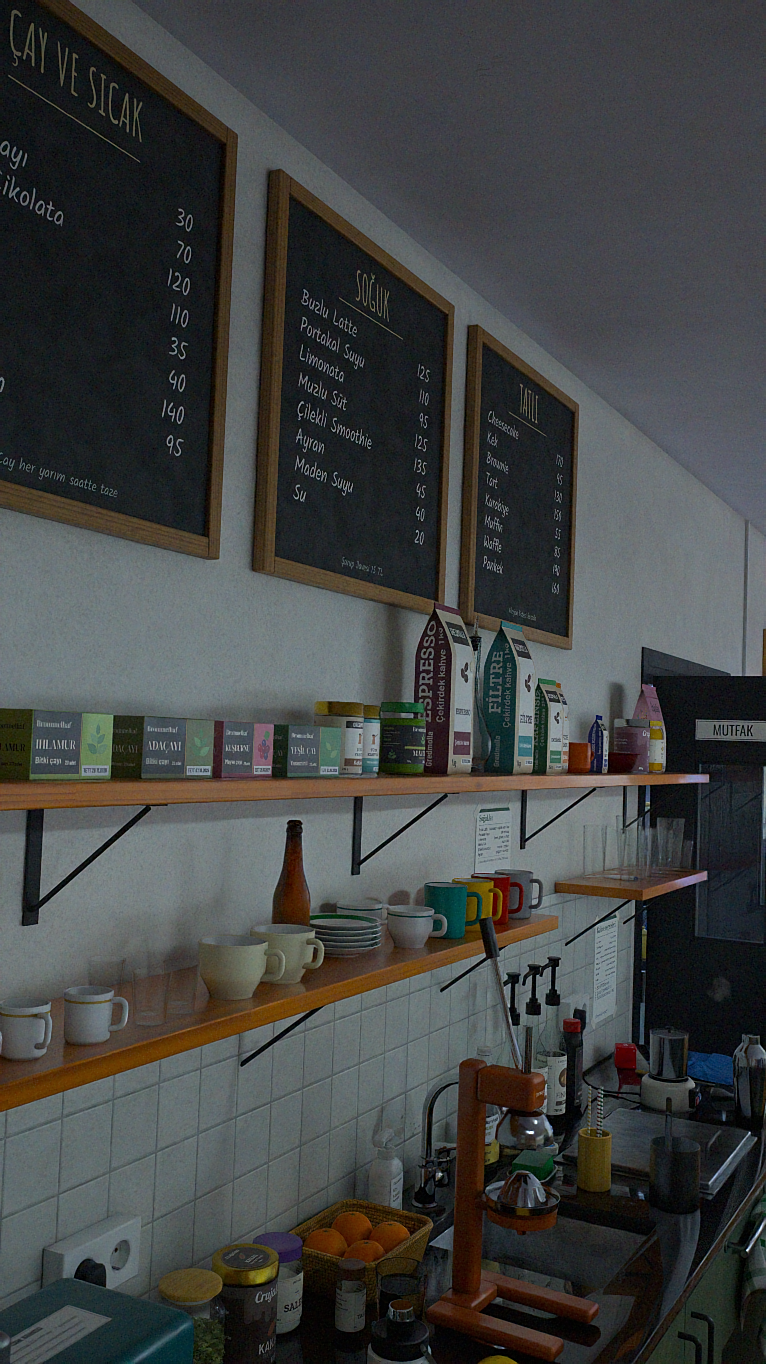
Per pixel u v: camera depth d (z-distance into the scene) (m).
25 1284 1.536
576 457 3.276
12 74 1.491
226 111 1.908
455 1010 2.663
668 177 2.171
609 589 3.617
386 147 2.100
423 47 1.795
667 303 2.776
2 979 1.510
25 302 1.513
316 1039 2.151
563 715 2.787
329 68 1.861
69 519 1.571
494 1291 1.954
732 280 2.629
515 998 2.968
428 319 2.504
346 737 1.898
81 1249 1.568
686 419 3.726
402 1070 2.443
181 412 1.789
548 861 3.185
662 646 4.128
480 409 2.738
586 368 3.267
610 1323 1.913
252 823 1.986
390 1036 2.397
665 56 1.796
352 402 2.231
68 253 1.579
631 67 1.828
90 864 1.648
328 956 1.971
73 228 1.587
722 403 3.544
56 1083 1.254
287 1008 1.639
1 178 1.477
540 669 3.124
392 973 1.904
